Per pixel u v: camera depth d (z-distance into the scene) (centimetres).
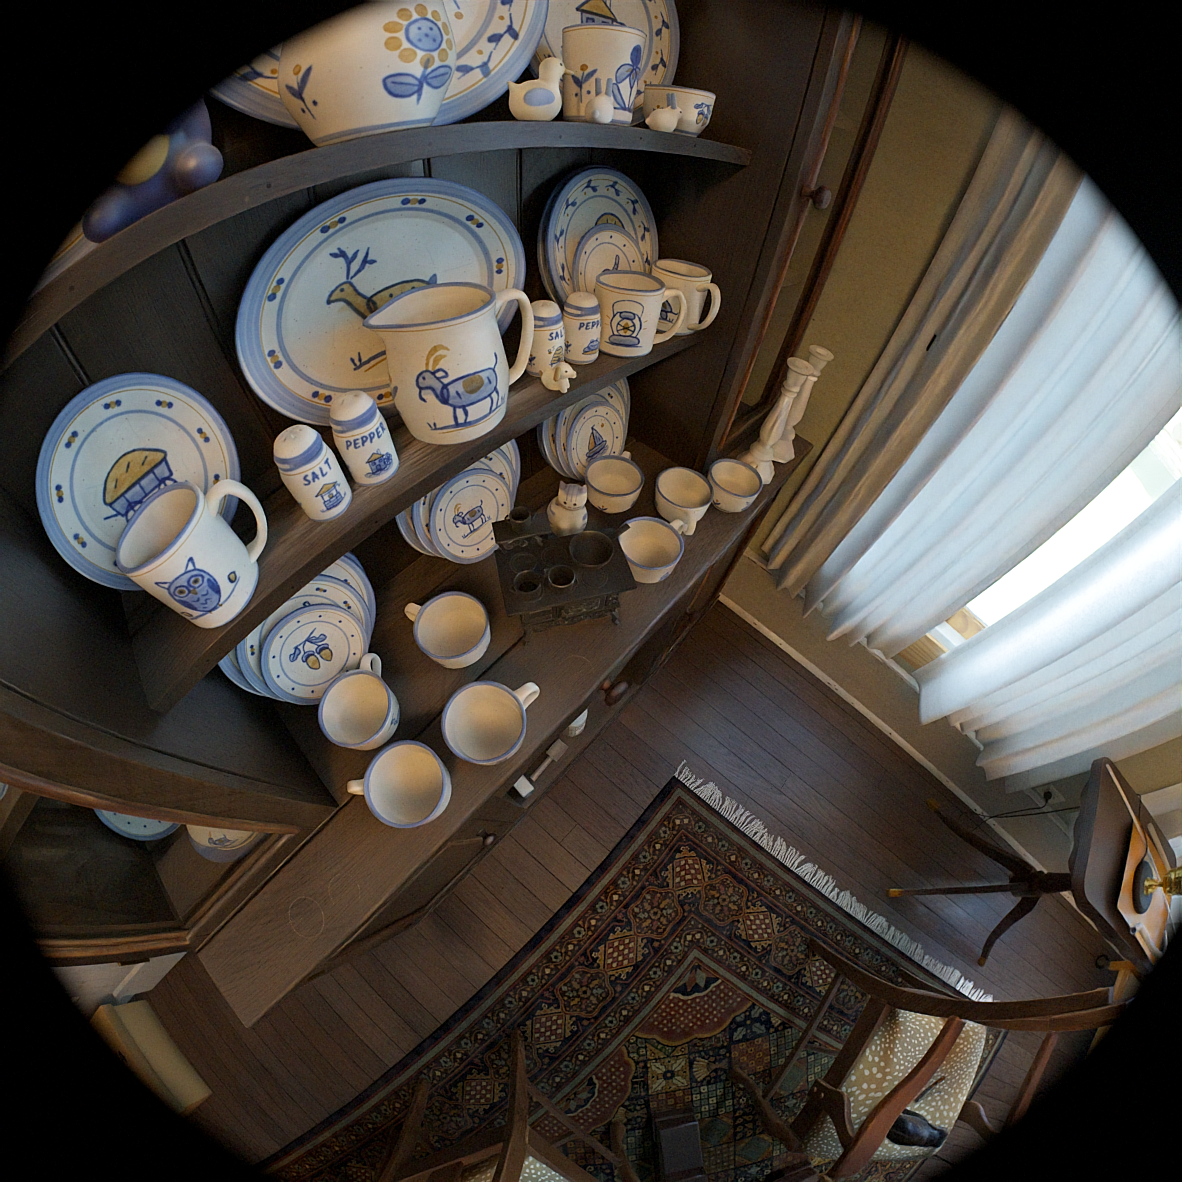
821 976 95.6
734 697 141.0
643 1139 68.5
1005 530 65.4
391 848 44.6
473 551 64.1
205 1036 63.1
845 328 70.3
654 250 49.7
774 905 107.3
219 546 23.6
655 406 74.1
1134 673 52.7
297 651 46.6
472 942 97.8
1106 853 48.2
